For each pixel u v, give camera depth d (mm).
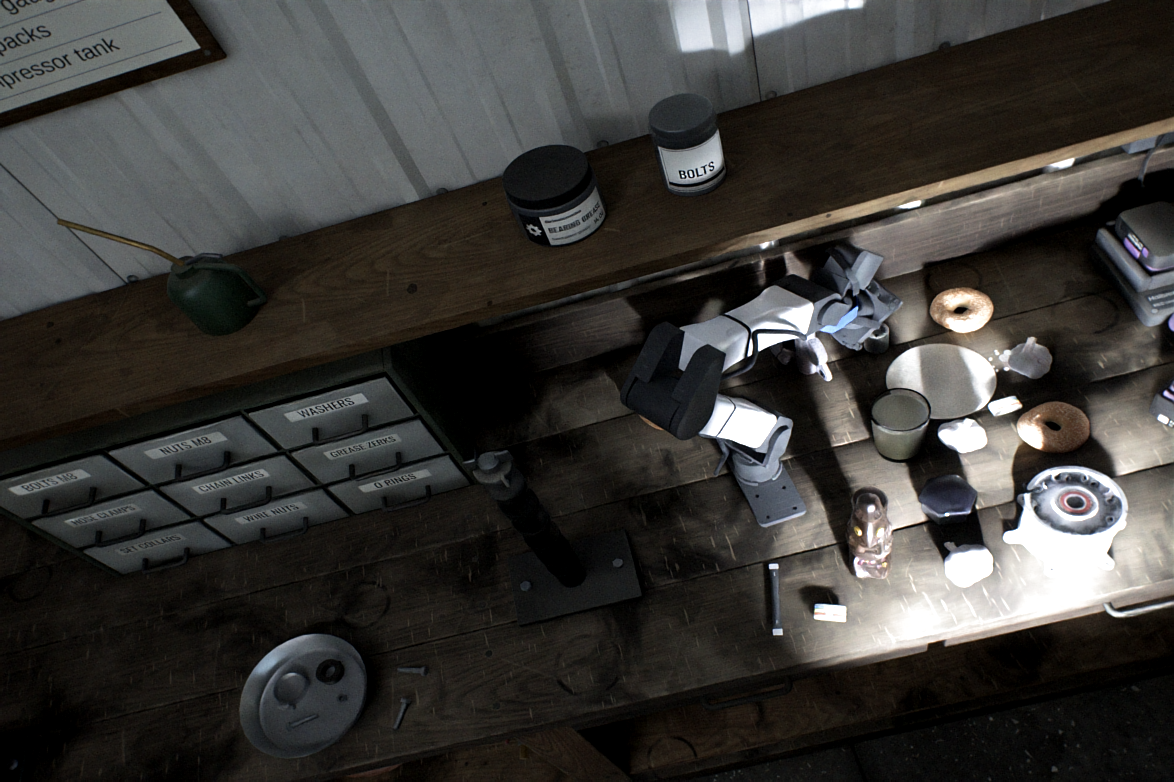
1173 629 1766
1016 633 1828
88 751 1417
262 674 1403
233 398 1286
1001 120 1140
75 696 1481
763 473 1382
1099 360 1407
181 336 1260
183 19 1040
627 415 1555
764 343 1166
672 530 1407
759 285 1552
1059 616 1384
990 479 1337
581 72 1209
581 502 1473
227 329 1230
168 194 1263
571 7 1131
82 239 1302
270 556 1551
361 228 1306
